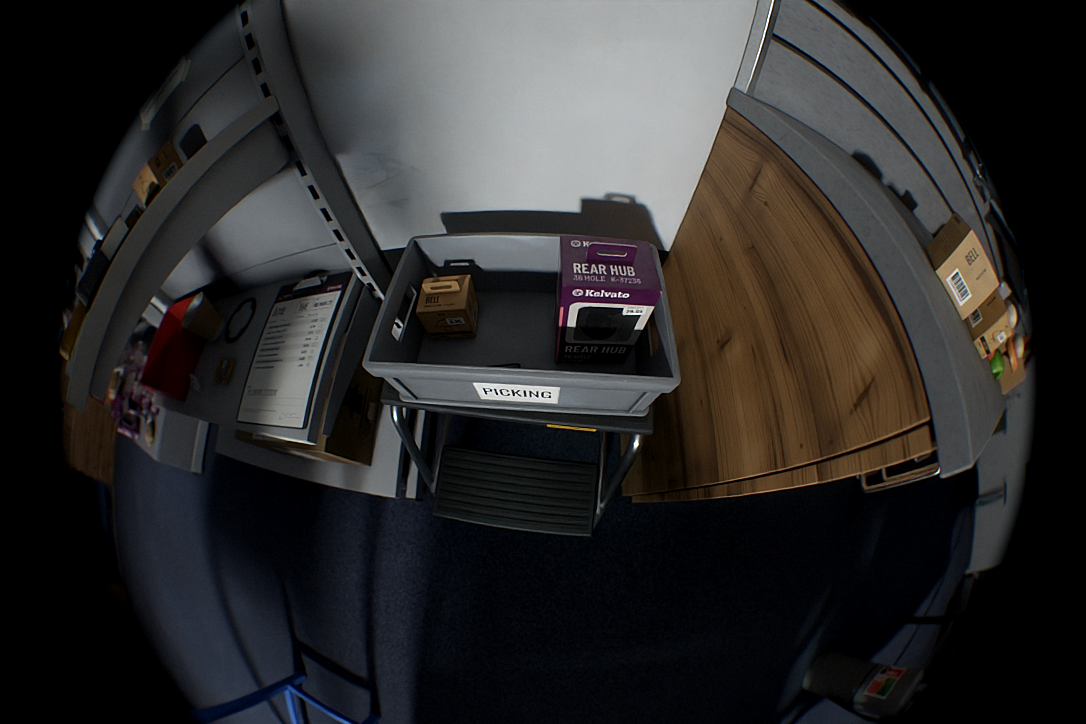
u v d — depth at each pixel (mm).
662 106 264
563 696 576
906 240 96
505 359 451
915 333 84
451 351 455
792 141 155
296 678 432
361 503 796
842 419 159
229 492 745
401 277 366
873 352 127
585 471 624
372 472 705
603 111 285
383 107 252
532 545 775
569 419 424
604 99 268
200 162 88
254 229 354
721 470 344
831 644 520
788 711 402
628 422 424
